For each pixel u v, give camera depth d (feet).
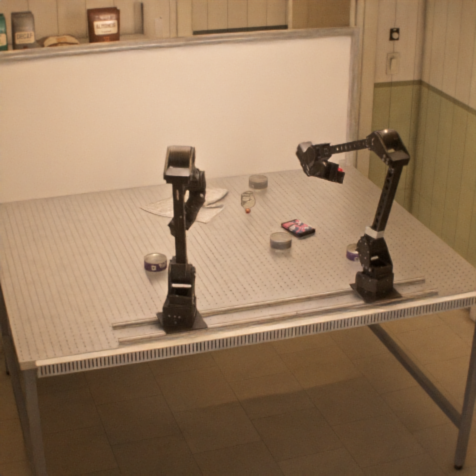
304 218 12.962
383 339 14.150
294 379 14.394
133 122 13.502
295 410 13.662
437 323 15.925
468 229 16.034
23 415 12.242
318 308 10.585
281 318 10.466
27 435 11.852
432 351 15.118
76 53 12.733
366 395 14.007
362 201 13.525
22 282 11.211
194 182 10.819
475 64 15.100
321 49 13.934
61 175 13.488
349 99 14.338
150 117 13.551
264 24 20.585
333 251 12.046
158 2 14.792
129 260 11.768
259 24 20.549
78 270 11.510
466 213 16.029
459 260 11.840
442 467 12.444
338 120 14.504
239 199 13.538
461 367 14.684
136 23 14.796
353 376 14.470
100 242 12.226
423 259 11.859
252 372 14.563
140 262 11.722
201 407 13.713
